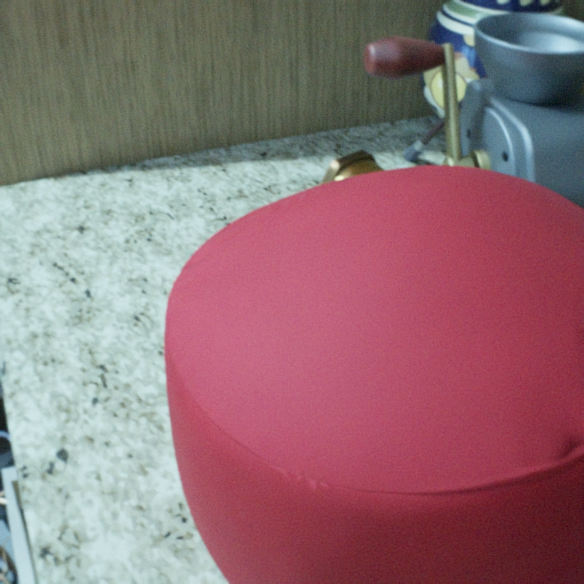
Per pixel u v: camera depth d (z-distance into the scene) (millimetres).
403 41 427
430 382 232
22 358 422
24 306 458
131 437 376
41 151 576
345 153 607
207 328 267
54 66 547
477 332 240
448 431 227
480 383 232
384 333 240
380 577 244
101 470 360
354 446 229
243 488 247
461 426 228
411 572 242
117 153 597
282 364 243
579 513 251
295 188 564
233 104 607
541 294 252
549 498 235
